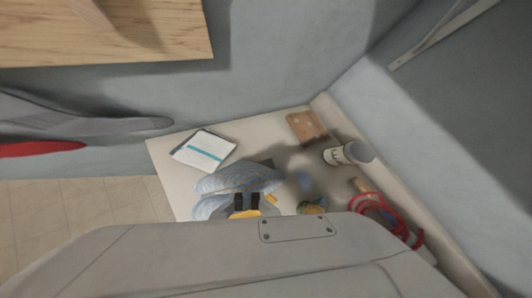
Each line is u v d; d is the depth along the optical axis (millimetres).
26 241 772
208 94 266
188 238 74
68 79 152
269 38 193
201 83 231
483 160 254
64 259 60
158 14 117
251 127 437
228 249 69
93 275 55
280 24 178
